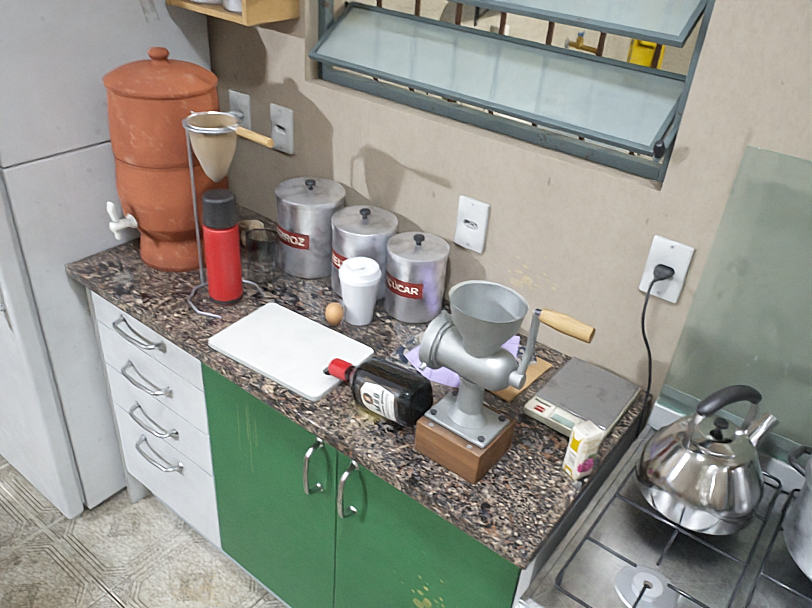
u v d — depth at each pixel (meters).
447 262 1.658
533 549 1.101
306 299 1.661
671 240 1.292
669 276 1.296
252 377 1.406
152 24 1.696
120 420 1.998
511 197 1.476
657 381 1.433
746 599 1.074
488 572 1.222
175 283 1.681
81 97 1.624
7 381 1.924
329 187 1.714
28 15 1.465
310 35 1.670
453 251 1.633
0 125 1.504
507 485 1.210
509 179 1.462
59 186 1.663
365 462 1.252
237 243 1.555
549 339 1.561
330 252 1.722
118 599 1.933
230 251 1.544
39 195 1.632
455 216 1.589
